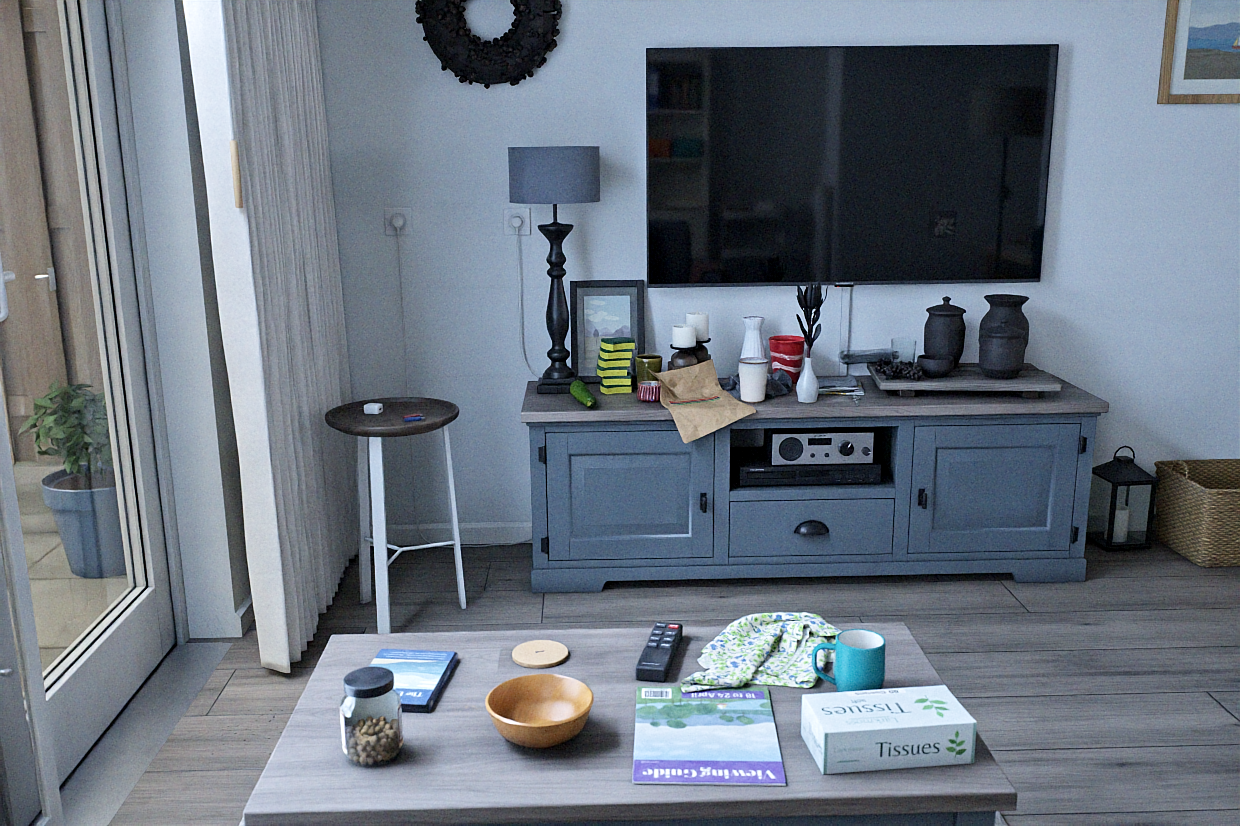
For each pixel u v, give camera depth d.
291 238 2.976
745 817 1.533
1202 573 3.493
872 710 1.625
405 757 1.638
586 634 2.038
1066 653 2.966
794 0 3.442
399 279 3.611
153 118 2.784
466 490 3.787
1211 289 3.694
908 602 3.301
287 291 2.998
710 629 2.053
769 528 3.375
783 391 3.414
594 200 3.335
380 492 2.996
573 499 3.344
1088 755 2.479
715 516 3.361
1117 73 3.521
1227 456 3.835
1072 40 3.494
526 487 3.790
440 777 1.586
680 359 3.396
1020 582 3.433
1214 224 3.643
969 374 3.465
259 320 2.705
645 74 3.482
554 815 1.523
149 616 2.881
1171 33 3.476
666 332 3.677
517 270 3.590
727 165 3.494
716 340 3.688
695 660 1.932
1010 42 3.490
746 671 1.864
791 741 1.670
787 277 3.583
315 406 3.191
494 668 1.911
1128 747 2.509
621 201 3.572
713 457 3.317
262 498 2.768
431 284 3.618
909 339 3.706
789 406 3.280
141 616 2.829
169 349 2.922
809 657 1.911
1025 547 3.413
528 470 3.776
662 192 3.508
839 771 1.583
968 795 1.534
